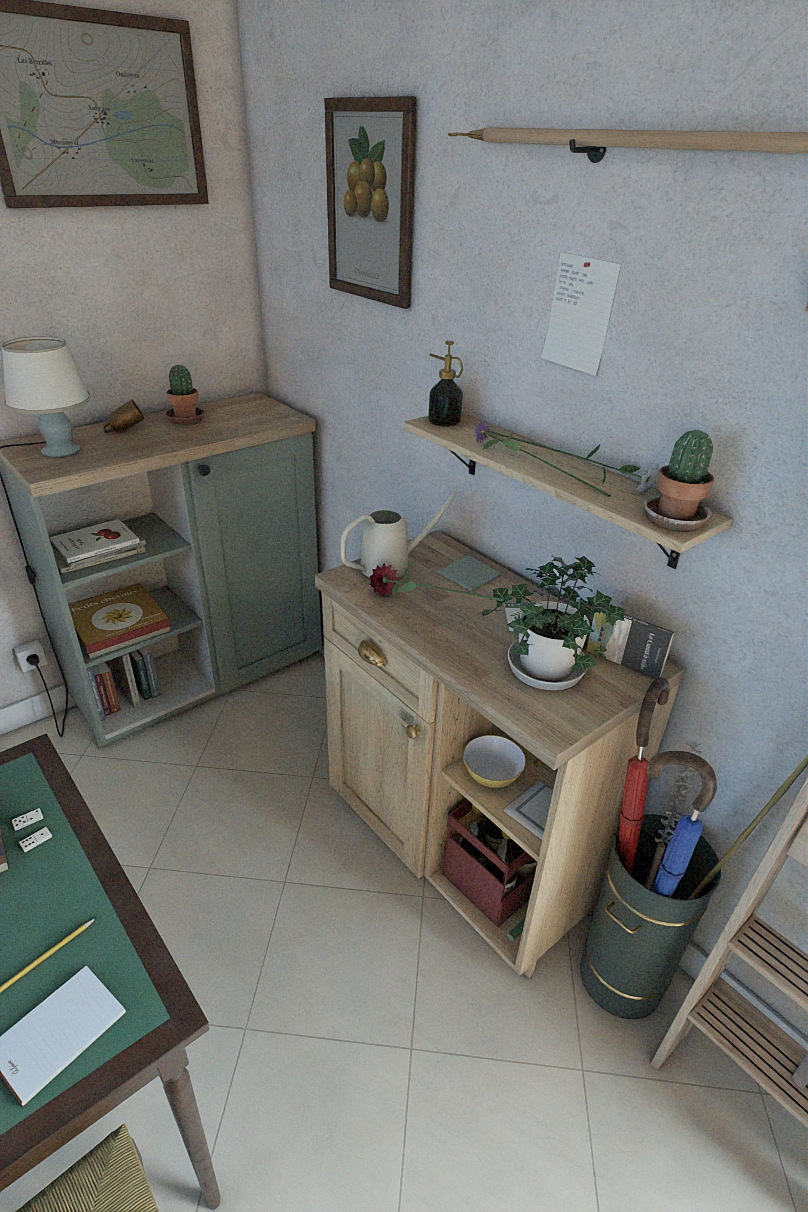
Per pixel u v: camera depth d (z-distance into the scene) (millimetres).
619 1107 1578
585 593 1683
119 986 1047
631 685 1458
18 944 1097
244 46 1991
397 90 1616
